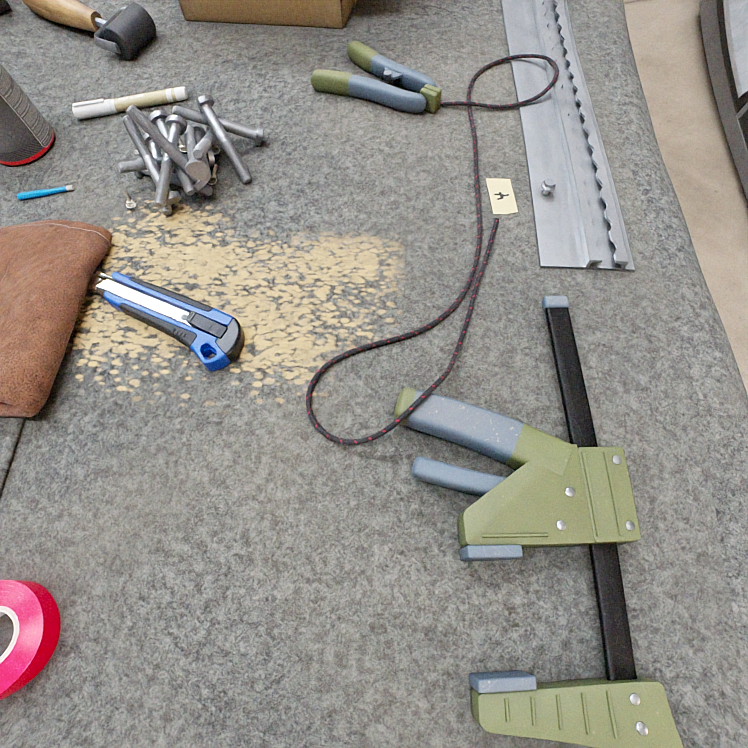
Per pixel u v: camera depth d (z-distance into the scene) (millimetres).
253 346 409
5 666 298
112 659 314
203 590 331
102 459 373
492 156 490
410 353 401
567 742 265
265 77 558
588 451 336
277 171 491
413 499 352
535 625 315
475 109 521
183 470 367
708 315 409
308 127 517
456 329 409
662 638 307
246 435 376
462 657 309
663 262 429
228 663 312
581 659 305
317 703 301
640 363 390
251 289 433
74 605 329
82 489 363
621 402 377
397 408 352
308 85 548
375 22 601
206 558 340
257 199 477
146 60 589
